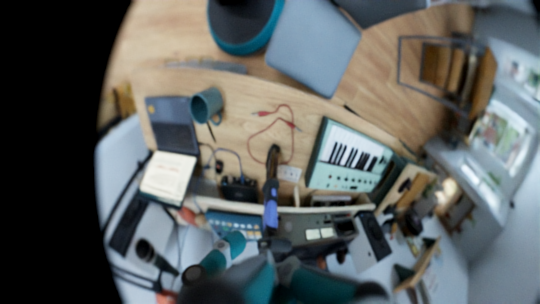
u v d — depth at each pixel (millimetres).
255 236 416
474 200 1159
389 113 1462
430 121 1907
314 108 414
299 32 434
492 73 335
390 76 1166
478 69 471
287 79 892
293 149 474
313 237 420
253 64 715
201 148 302
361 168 605
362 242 571
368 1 289
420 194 1069
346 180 564
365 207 681
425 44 1001
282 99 357
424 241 1073
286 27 398
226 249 59
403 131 1760
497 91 858
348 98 1180
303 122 428
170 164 197
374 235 559
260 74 781
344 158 528
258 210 395
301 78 562
